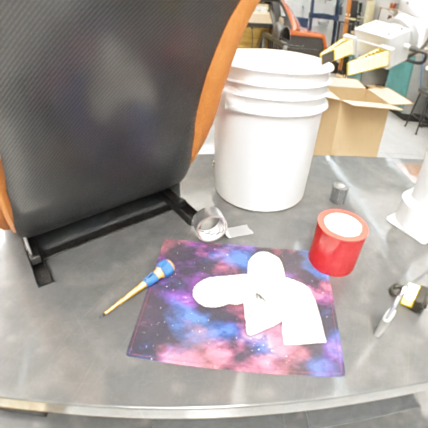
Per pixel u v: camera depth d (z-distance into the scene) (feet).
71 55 1.298
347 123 7.344
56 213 2.101
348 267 2.211
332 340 1.839
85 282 2.207
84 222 2.747
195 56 1.699
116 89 1.602
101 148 1.892
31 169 1.701
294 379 1.654
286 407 1.578
